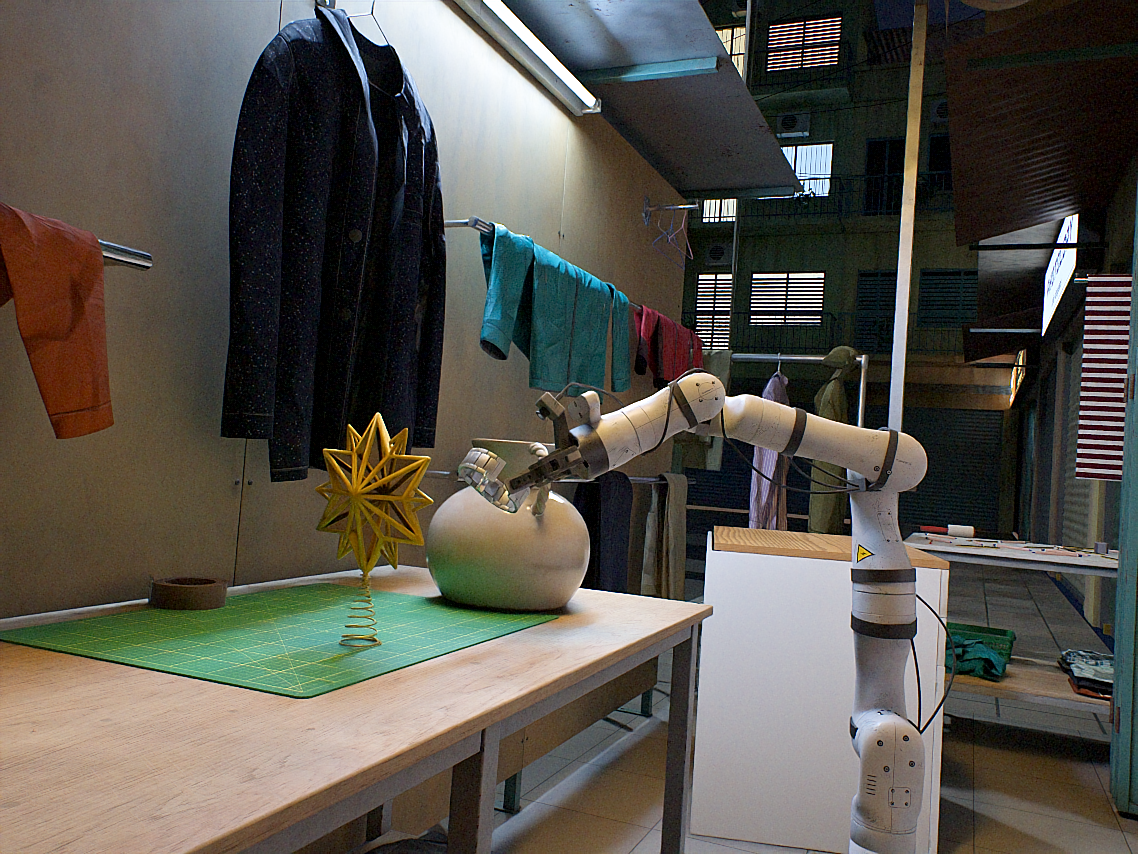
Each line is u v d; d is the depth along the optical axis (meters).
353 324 1.528
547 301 2.284
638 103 2.872
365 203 1.539
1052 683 3.507
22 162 1.174
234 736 0.770
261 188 1.356
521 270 2.144
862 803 1.374
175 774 0.678
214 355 1.476
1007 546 3.602
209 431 1.475
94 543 1.294
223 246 1.483
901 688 1.440
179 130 1.393
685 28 2.363
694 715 3.737
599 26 2.384
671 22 2.336
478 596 1.430
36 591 1.219
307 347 1.461
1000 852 2.581
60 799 0.621
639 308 2.946
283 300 1.447
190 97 1.410
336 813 0.726
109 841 0.563
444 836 1.666
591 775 2.945
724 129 3.040
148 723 0.790
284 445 1.439
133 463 1.346
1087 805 3.028
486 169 2.242
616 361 2.731
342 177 1.541
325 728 0.807
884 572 1.388
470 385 2.223
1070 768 3.416
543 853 2.347
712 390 1.329
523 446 1.477
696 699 3.995
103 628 1.135
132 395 1.339
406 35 1.913
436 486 2.104
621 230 3.094
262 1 1.537
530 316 2.316
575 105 2.643
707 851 2.432
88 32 1.250
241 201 1.329
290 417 1.443
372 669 1.017
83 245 1.113
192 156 1.418
